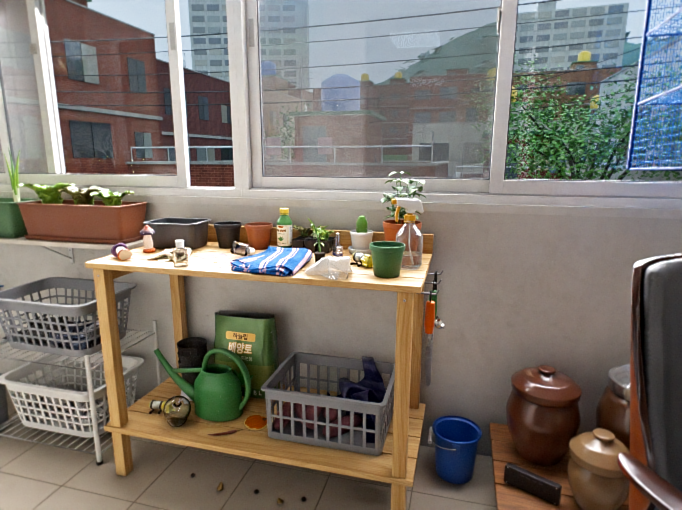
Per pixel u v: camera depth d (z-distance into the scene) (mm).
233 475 1676
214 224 1724
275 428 1567
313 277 1323
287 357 1752
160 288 2028
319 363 1774
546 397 1408
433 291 1444
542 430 1421
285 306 1884
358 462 1442
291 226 1718
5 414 1953
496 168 1584
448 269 1678
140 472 1691
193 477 1665
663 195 1471
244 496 1572
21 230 1971
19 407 1914
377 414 1433
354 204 1720
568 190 1540
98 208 1785
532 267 1600
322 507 1523
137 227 1889
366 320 1803
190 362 1864
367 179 1740
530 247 1588
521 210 1571
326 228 1769
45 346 1772
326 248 1643
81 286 2020
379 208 1699
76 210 1815
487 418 1755
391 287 1251
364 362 1716
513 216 1582
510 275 1625
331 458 1460
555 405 1404
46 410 1826
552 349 1639
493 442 1609
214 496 1572
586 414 1654
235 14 1707
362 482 1640
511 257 1611
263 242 1709
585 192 1528
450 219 1640
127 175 1979
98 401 2037
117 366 1594
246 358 1791
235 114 1787
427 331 1350
